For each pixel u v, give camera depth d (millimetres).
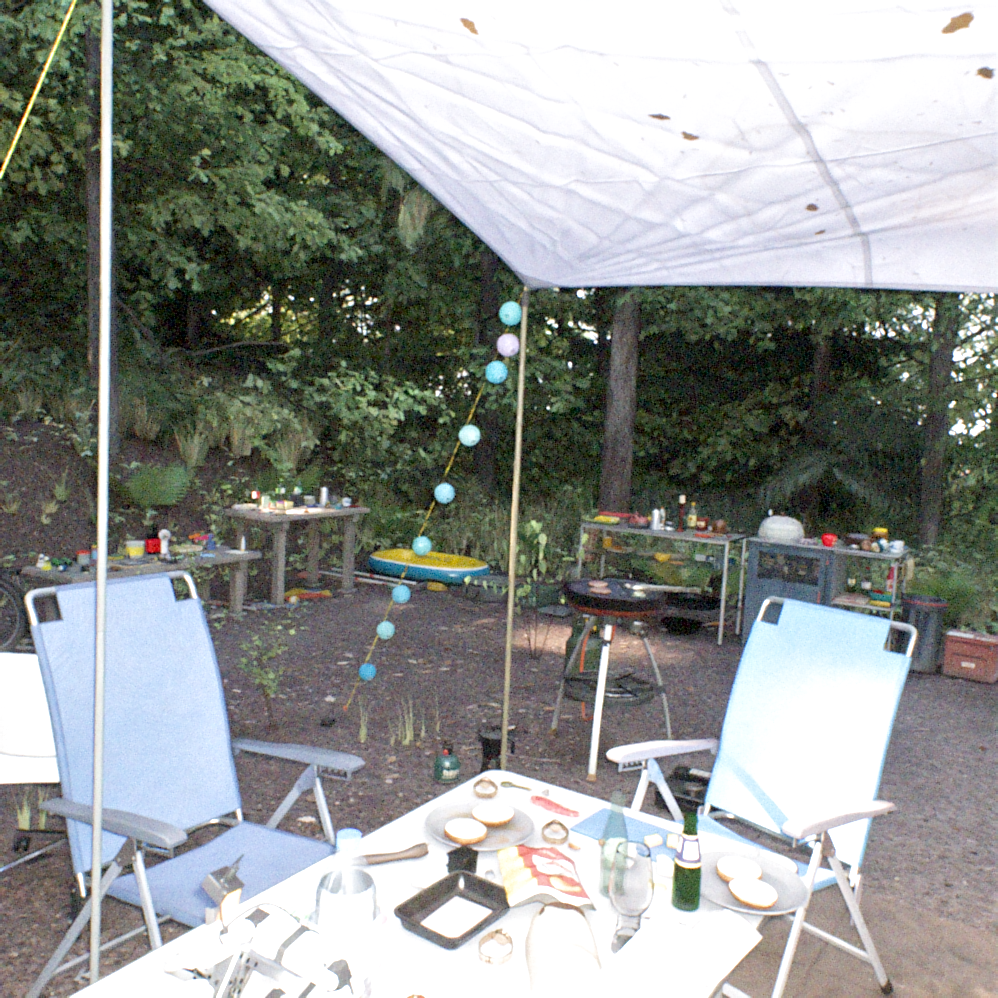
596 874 1945
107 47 1907
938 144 1923
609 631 4346
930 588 7846
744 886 1865
